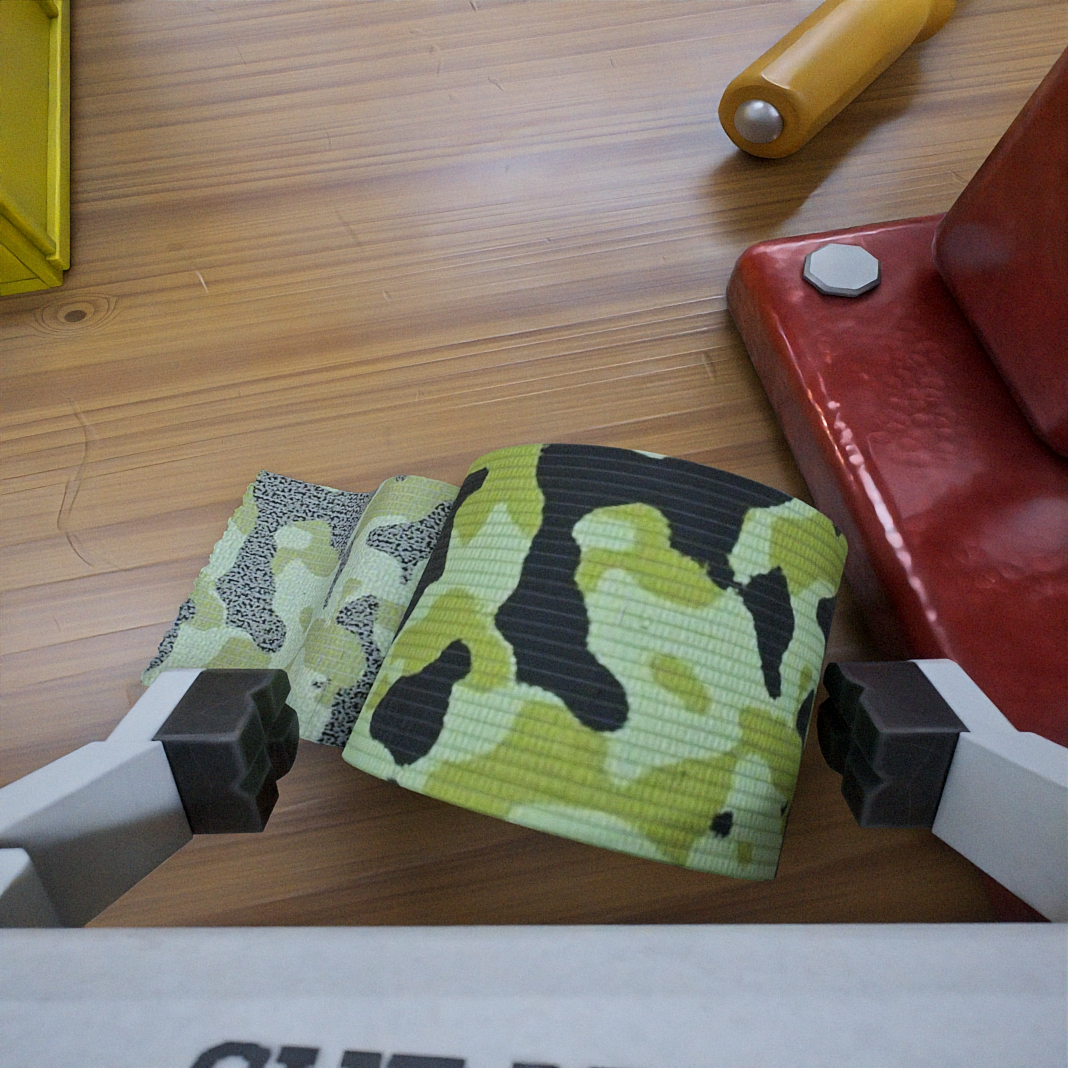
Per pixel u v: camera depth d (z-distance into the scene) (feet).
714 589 0.290
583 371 0.535
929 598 0.393
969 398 0.437
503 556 0.307
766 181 0.602
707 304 0.555
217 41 0.689
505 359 0.541
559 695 0.272
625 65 0.660
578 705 0.270
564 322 0.553
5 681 0.459
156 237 0.597
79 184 0.623
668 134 0.625
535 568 0.298
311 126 0.642
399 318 0.559
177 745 0.291
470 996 0.166
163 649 0.454
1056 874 0.265
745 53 0.662
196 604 0.466
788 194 0.596
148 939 0.184
